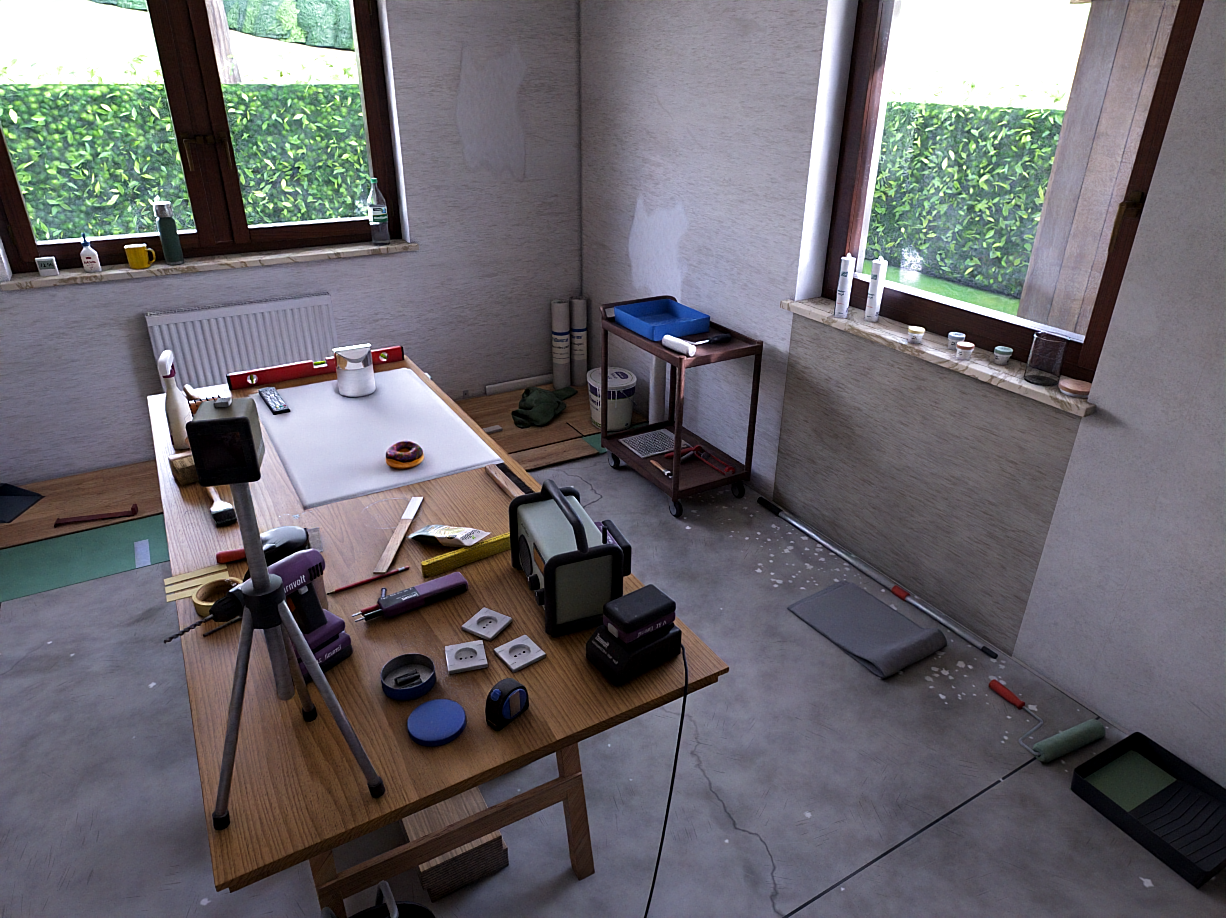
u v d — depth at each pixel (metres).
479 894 1.843
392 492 2.017
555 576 1.462
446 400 2.575
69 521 3.273
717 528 3.323
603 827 2.009
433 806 1.905
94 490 3.541
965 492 2.621
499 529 1.861
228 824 1.129
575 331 4.610
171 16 3.328
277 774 1.212
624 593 1.639
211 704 1.343
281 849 1.097
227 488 2.026
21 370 3.419
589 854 1.878
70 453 3.638
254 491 2.013
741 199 3.275
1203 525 2.011
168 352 2.176
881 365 2.816
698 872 1.899
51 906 1.805
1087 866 1.925
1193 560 2.050
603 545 1.474
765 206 3.159
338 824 1.134
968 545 2.656
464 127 3.977
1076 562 2.332
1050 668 2.485
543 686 1.391
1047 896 1.853
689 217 3.611
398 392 2.631
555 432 4.157
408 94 3.785
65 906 1.806
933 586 2.827
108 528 3.267
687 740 2.272
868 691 2.460
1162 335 1.999
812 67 2.797
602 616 1.538
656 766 2.186
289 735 1.283
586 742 2.261
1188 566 2.063
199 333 3.629
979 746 2.264
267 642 1.087
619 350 4.443
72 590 2.885
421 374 2.789
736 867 1.912
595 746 2.248
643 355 4.227
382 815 1.149
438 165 3.984
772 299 3.242
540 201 4.335
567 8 4.011
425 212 4.040
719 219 3.427
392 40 3.662
